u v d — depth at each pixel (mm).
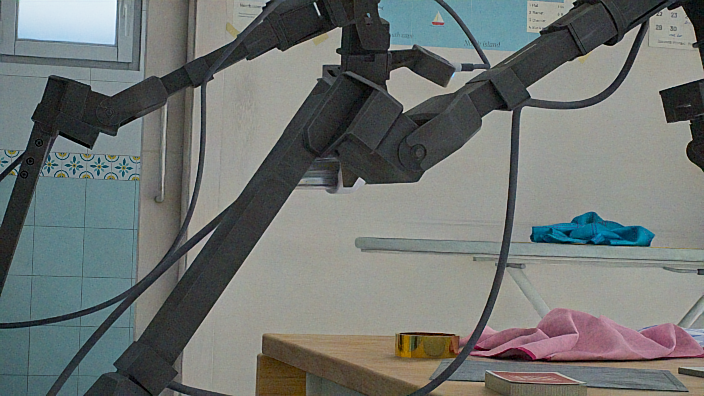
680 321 3741
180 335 1056
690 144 1199
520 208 3838
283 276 3682
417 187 3770
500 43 3828
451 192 3792
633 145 3918
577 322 1613
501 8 3830
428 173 3778
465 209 3801
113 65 6505
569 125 3874
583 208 3881
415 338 1500
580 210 3878
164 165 3646
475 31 3812
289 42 1687
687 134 3956
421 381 1266
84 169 6438
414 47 1756
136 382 1046
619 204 3906
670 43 3941
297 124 1104
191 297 1059
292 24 1685
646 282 3922
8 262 1628
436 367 1407
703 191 3966
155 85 1644
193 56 3634
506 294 3825
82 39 6478
